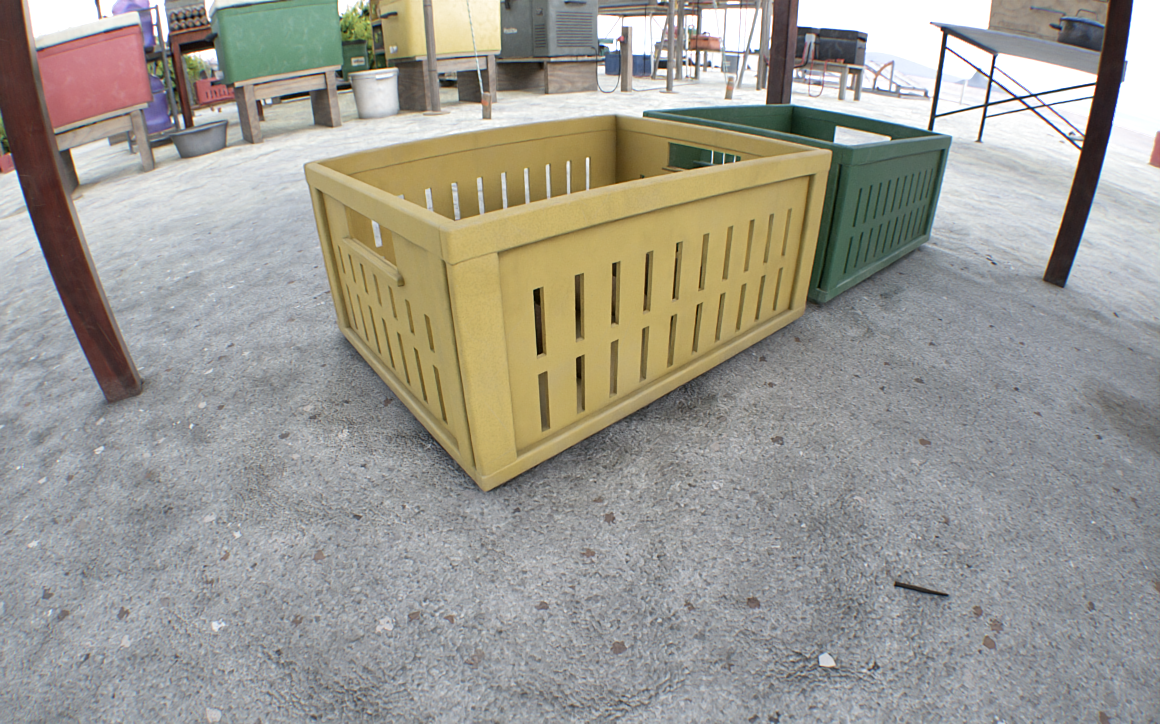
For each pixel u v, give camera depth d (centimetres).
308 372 53.0
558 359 37.4
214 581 31.1
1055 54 148.4
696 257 42.8
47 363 55.9
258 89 212.1
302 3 204.6
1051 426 42.9
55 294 77.4
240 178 149.4
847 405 47.0
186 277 78.5
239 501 37.5
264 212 109.7
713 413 46.6
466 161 58.6
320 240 51.8
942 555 32.1
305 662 27.0
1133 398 45.9
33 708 20.9
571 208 31.8
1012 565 30.6
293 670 26.4
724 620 29.7
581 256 34.9
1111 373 50.4
